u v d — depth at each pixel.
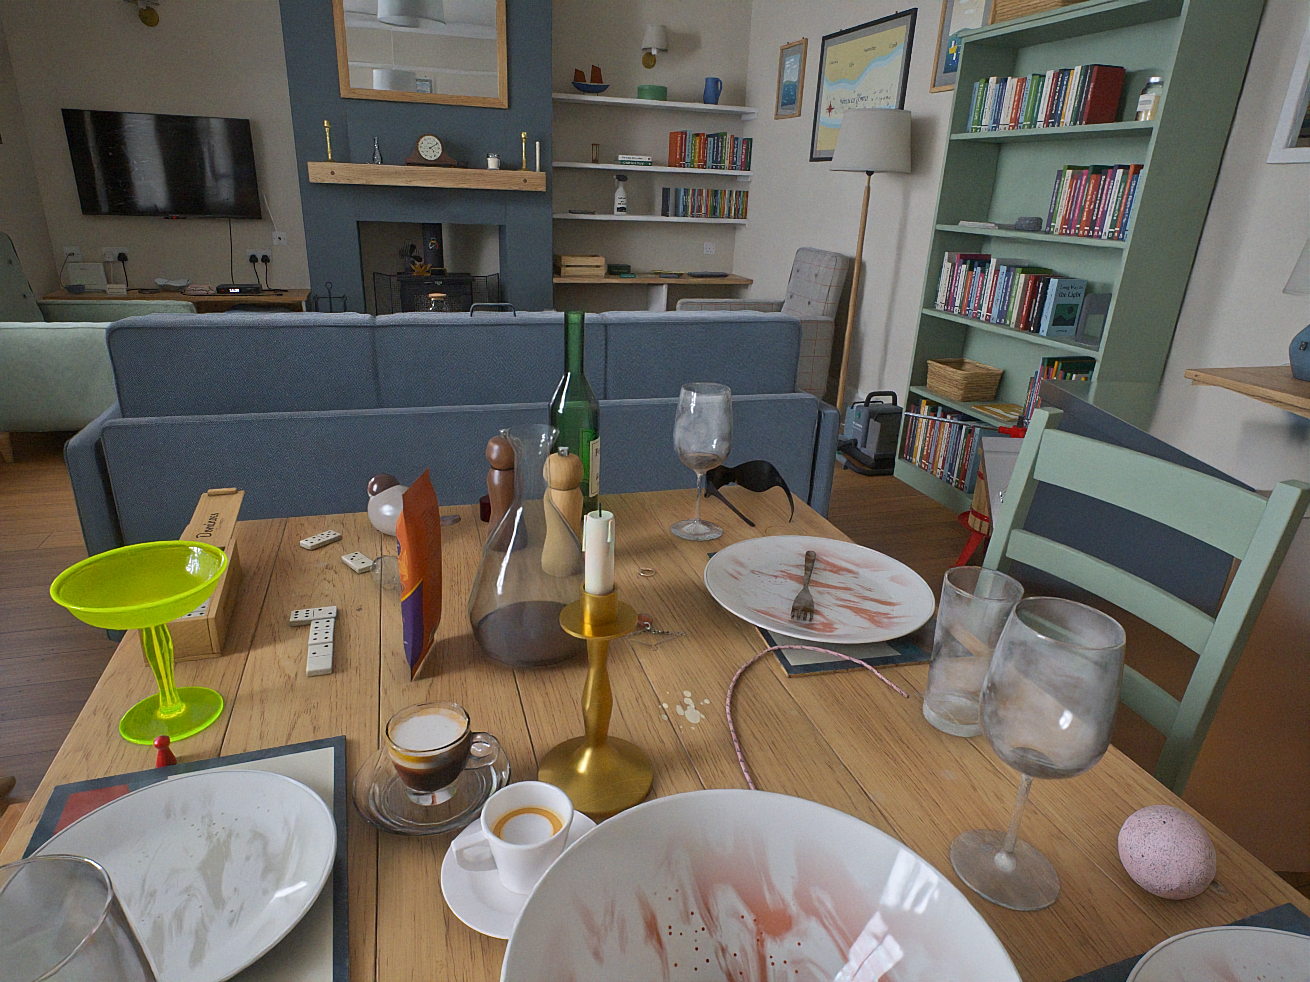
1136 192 2.475
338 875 0.558
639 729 0.728
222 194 4.861
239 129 4.768
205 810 0.597
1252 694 1.267
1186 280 2.561
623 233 5.723
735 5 5.396
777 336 2.392
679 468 2.312
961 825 0.632
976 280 3.184
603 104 5.350
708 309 4.769
